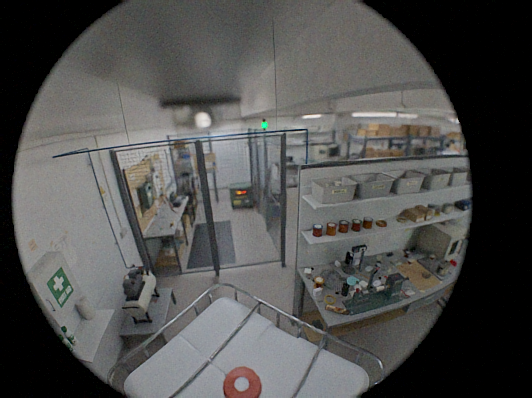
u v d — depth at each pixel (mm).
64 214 1579
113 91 2594
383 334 2062
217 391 882
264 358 1036
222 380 936
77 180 1796
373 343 1988
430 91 3338
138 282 2121
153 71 176
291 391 856
